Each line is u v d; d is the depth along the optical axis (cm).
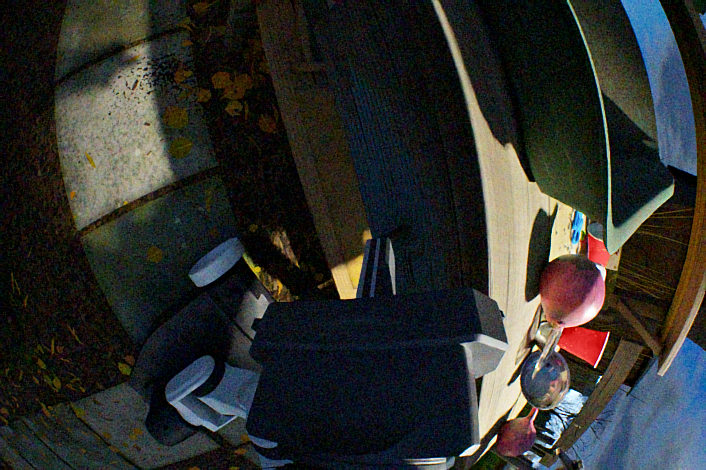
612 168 17.6
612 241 9.8
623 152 23.5
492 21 10.2
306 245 96.6
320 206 68.4
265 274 89.8
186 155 67.6
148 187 62.7
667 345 21.1
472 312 8.2
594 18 15.8
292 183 89.6
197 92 64.5
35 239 37.4
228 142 74.7
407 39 12.7
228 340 68.9
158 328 56.5
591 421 49.1
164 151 63.4
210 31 59.6
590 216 11.3
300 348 9.2
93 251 53.7
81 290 51.5
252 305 69.6
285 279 94.2
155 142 61.0
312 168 65.2
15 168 26.2
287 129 59.8
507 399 25.2
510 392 24.8
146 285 66.3
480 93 11.0
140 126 56.6
